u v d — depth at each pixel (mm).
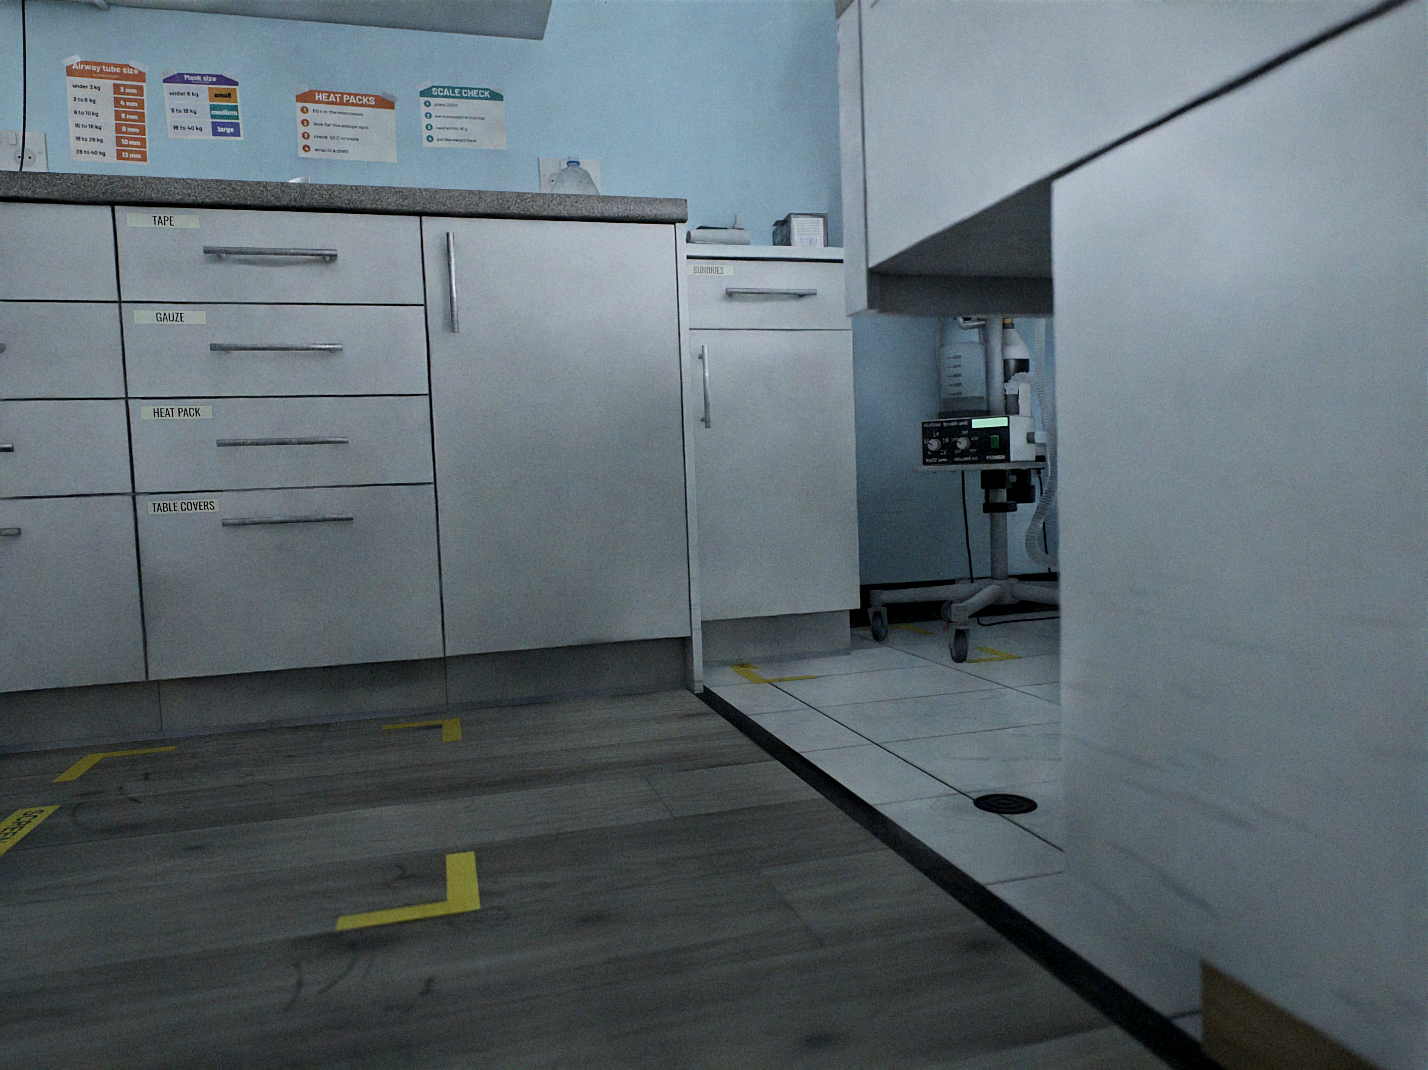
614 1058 700
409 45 2285
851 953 841
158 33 2146
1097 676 672
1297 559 510
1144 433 615
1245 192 530
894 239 921
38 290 1563
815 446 2132
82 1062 720
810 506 2135
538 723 1706
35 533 1578
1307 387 499
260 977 838
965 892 947
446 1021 757
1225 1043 656
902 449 2672
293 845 1153
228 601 1659
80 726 1666
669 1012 758
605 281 1805
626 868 1046
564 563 1809
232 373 1645
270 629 1679
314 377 1679
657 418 1844
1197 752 586
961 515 2730
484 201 1724
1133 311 618
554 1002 779
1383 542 463
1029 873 993
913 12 864
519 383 1772
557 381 1790
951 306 1043
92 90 2116
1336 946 500
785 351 2103
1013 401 2190
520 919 932
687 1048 709
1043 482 2796
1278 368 515
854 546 2168
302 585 1690
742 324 2074
